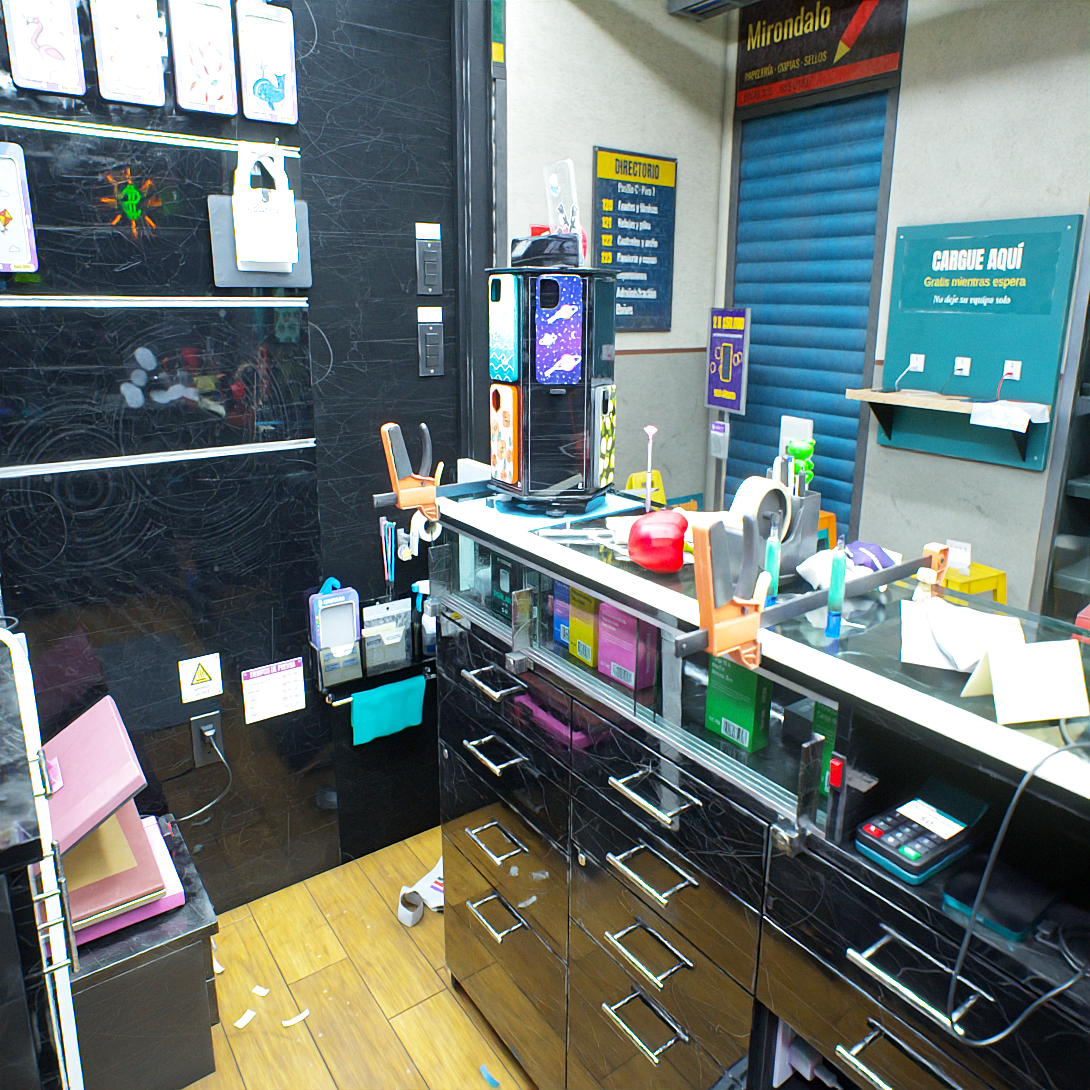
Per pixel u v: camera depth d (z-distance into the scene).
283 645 2.004
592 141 3.688
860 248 3.629
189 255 1.712
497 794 1.499
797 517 1.117
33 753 1.273
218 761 1.958
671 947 1.137
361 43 1.842
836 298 3.763
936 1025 0.805
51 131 1.530
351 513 2.047
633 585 1.112
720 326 4.033
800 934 0.938
